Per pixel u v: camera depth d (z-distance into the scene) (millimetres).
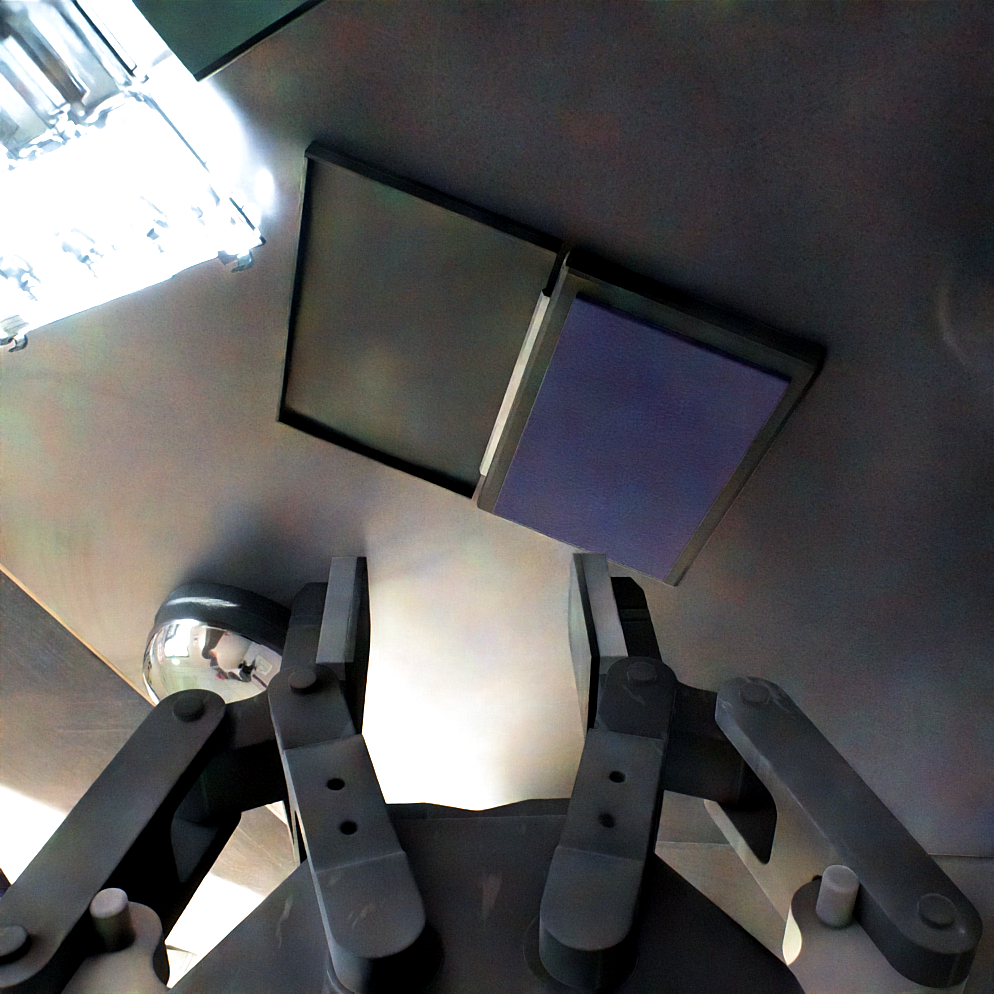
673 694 193
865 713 412
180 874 183
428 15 260
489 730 506
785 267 282
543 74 263
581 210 287
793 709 190
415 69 272
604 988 143
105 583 510
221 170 313
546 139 275
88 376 400
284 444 396
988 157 246
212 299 352
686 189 274
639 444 326
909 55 235
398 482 392
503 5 253
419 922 143
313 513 421
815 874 170
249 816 3229
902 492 326
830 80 244
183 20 258
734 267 286
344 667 201
